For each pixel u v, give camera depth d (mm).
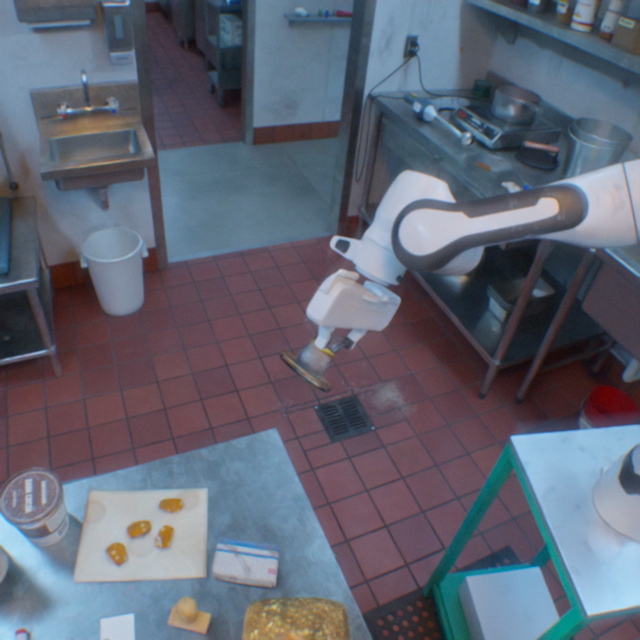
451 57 2805
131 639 787
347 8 3800
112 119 2292
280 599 804
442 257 716
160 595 845
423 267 734
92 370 2370
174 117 4541
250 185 3734
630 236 668
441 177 2330
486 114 2404
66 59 2100
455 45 2766
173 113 4609
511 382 2539
